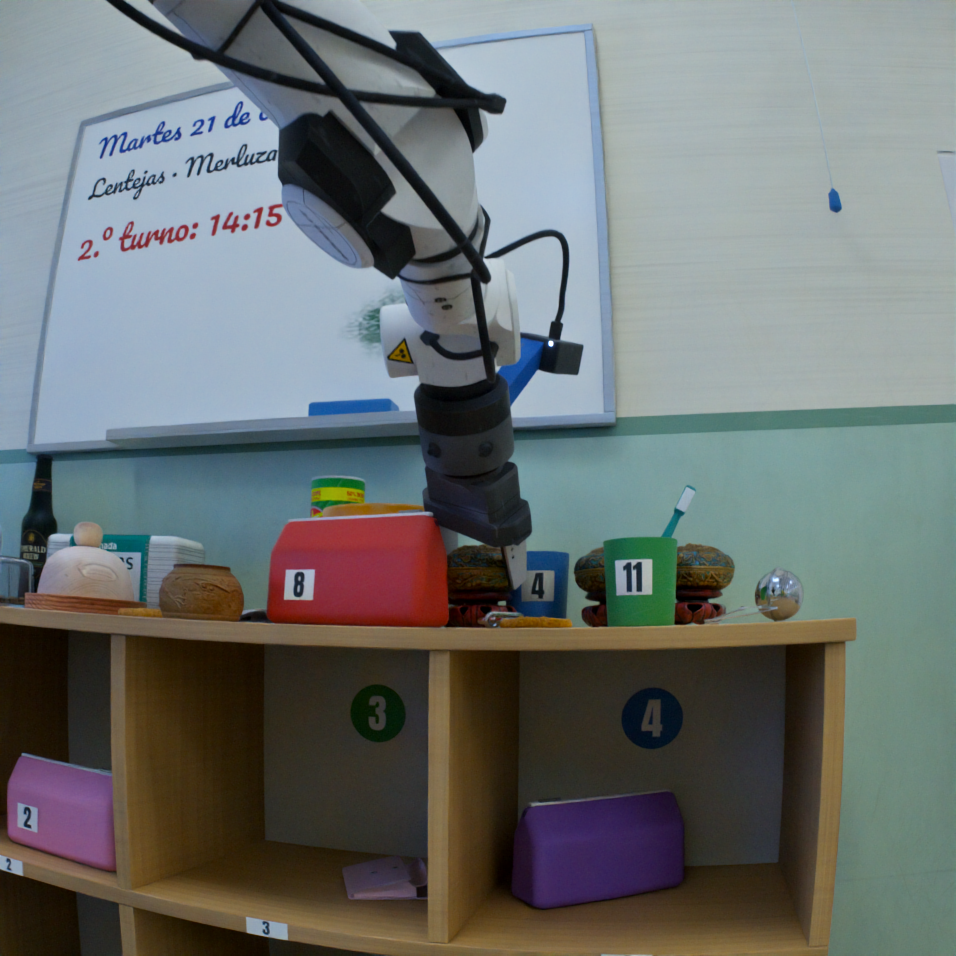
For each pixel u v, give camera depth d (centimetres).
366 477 120.6
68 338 136.4
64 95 151.9
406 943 72.2
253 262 129.8
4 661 108.1
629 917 78.1
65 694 120.5
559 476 114.3
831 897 64.4
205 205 134.4
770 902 78.5
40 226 145.7
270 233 130.1
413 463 119.4
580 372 114.5
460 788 78.1
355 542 88.3
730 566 92.9
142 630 83.4
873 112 112.9
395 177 54.2
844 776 98.1
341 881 91.7
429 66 50.1
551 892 81.8
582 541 112.0
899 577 101.2
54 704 117.7
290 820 109.4
